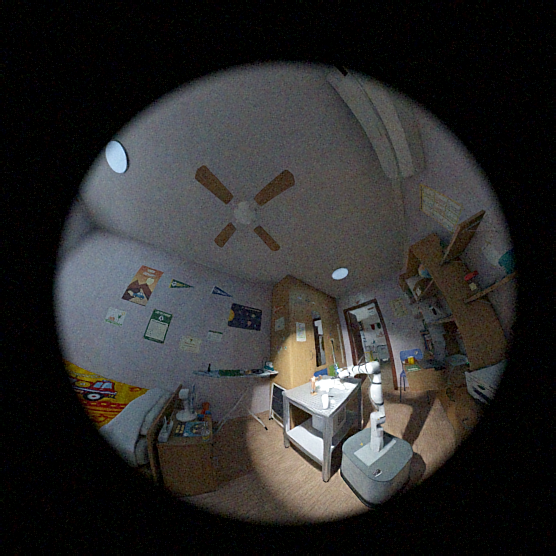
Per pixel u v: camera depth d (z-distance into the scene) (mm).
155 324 755
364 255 1411
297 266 1722
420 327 1030
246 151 404
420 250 507
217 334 1257
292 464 291
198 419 374
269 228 1099
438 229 327
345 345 2226
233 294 1669
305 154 445
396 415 498
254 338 1590
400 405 612
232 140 308
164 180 372
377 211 775
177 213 710
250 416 937
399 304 1480
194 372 733
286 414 692
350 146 329
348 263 1611
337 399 599
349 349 2105
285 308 1645
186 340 958
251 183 647
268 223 1040
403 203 560
